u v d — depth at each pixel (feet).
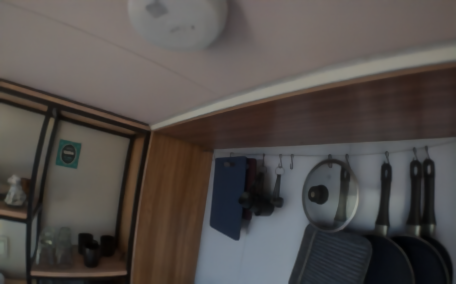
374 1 0.427
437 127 0.889
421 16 0.375
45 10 0.625
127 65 1.178
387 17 0.460
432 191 0.889
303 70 0.962
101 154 3.112
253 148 2.804
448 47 0.386
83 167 2.882
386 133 1.278
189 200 3.105
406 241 0.985
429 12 0.341
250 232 2.486
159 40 0.722
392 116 0.981
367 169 1.555
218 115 1.663
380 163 1.462
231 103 1.455
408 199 1.177
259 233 2.372
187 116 1.946
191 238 3.083
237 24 0.734
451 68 0.413
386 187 1.182
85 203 2.855
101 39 0.898
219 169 2.942
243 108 1.419
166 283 2.683
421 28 0.418
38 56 1.039
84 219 2.811
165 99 1.728
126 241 2.757
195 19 0.588
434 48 0.437
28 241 1.534
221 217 2.673
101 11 0.687
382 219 1.132
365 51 0.673
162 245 2.712
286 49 0.830
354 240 1.302
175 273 2.814
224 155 3.276
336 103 1.040
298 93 1.048
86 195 2.880
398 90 0.712
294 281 1.674
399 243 1.051
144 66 1.179
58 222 2.498
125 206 3.095
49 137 2.505
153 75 1.294
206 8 0.539
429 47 0.454
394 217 1.240
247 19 0.695
